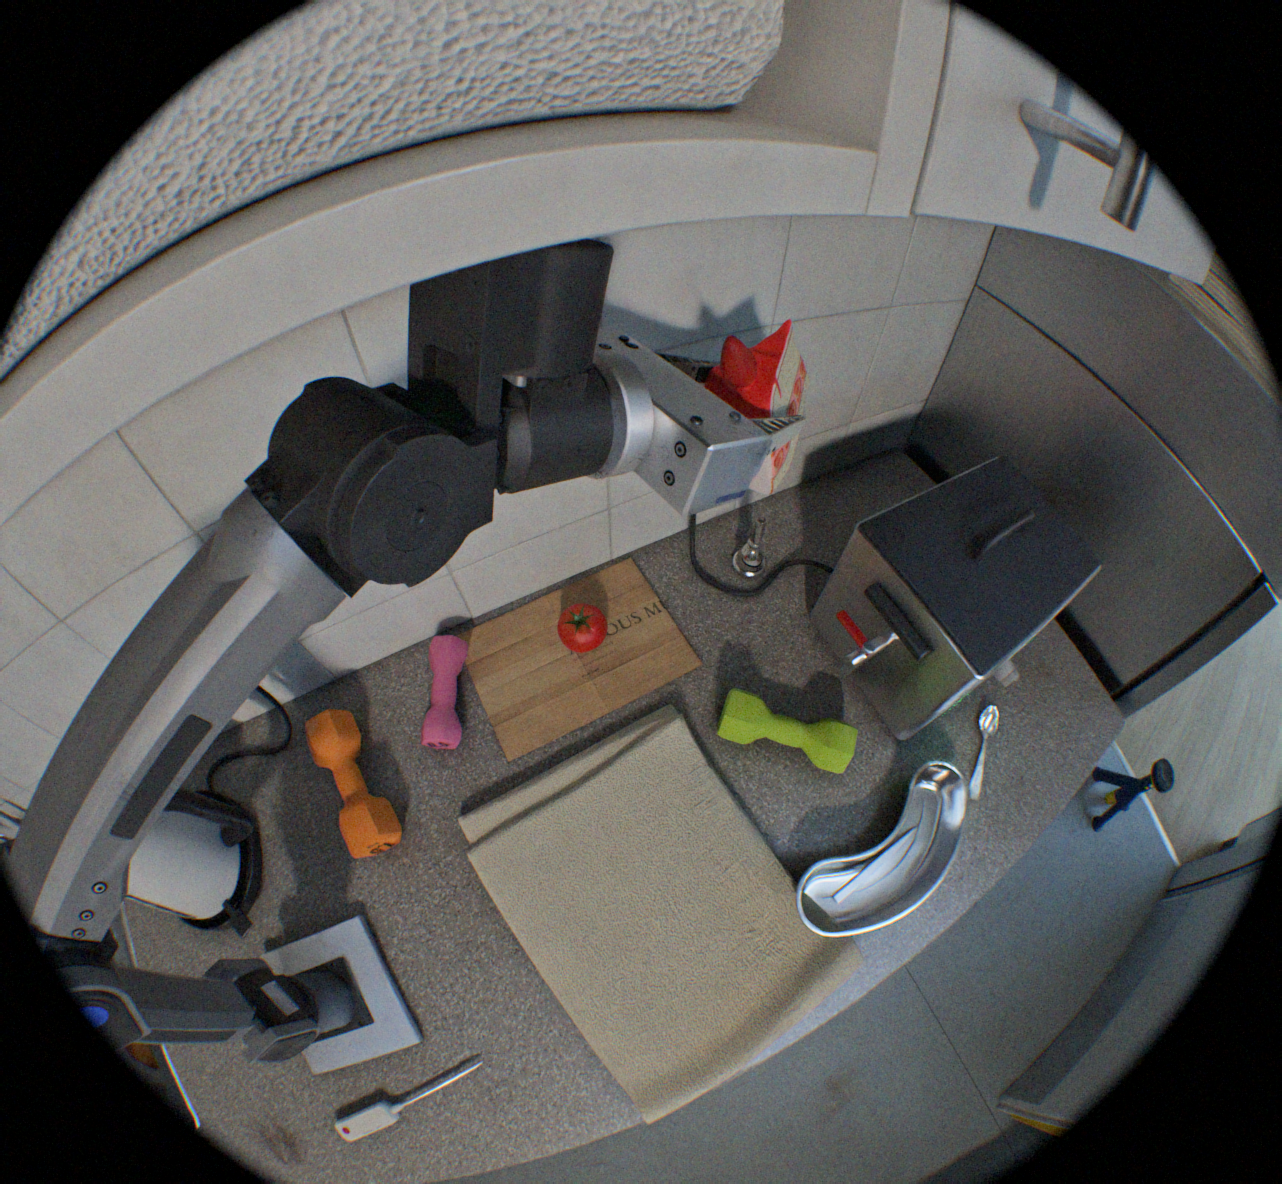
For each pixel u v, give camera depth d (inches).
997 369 24.14
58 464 2.09
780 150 3.03
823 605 23.90
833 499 30.52
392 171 2.57
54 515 9.89
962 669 16.76
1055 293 18.27
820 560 28.07
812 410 25.91
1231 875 29.68
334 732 20.36
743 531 29.09
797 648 25.24
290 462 5.92
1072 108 2.86
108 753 4.36
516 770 22.11
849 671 20.77
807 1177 30.75
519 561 24.55
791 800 21.34
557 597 26.63
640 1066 14.86
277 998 11.61
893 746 22.46
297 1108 12.71
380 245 2.53
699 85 3.16
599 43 2.40
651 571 27.64
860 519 29.72
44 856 3.58
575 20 2.15
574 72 2.67
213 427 12.08
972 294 23.09
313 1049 14.26
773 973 16.79
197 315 2.17
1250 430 10.90
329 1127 12.48
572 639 23.64
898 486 31.32
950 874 19.07
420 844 20.21
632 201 3.04
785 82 3.50
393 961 17.39
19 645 11.20
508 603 26.61
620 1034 15.59
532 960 17.13
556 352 7.28
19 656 11.43
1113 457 19.40
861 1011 41.68
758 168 3.12
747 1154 33.33
